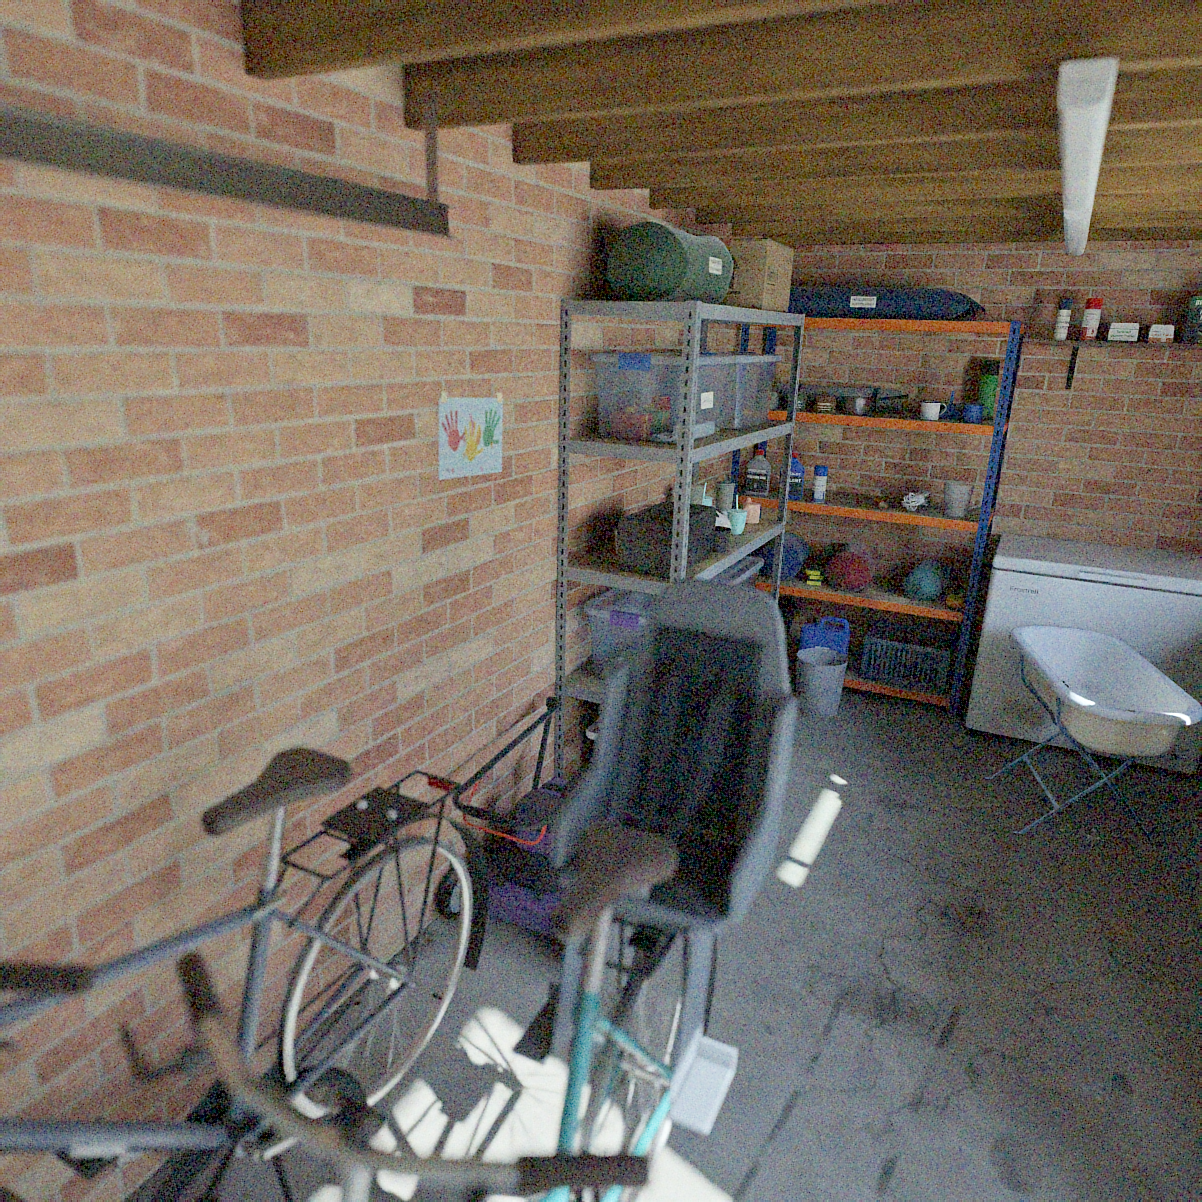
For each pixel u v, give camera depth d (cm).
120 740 159.7
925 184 272.8
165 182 129.1
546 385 271.7
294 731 199.0
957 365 417.4
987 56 145.9
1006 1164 191.4
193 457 163.7
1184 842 318.7
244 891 193.1
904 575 453.7
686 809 155.4
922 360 423.8
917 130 192.1
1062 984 245.9
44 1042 156.0
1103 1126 201.5
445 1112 199.8
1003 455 414.7
